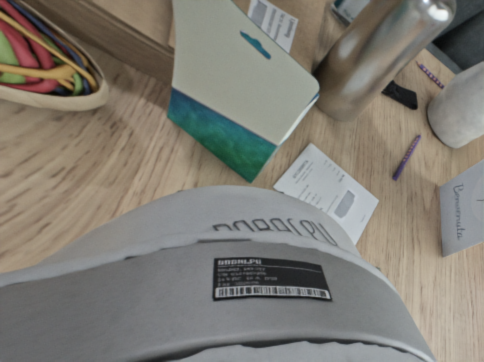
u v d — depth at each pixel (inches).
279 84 8.58
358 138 16.65
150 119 10.16
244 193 3.38
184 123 10.54
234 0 11.92
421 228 17.90
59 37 8.64
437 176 20.35
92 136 9.21
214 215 2.89
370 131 17.41
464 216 17.92
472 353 17.74
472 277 19.75
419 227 17.81
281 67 8.16
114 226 2.80
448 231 18.59
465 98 19.06
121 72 10.18
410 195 18.08
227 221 2.86
